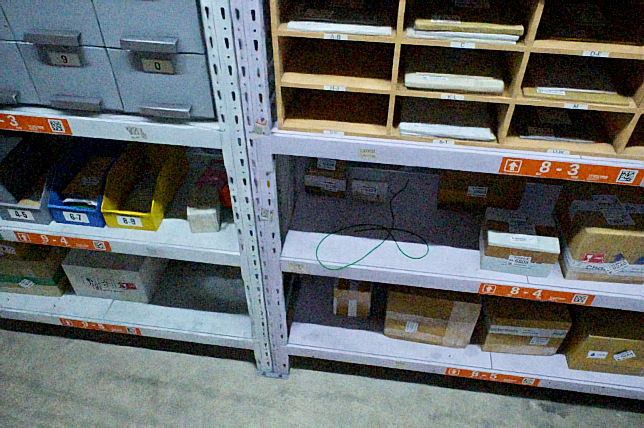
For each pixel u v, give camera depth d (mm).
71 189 1687
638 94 1116
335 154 1277
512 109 1155
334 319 1980
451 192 1682
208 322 1966
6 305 2019
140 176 1860
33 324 2194
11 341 2131
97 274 1940
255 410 1918
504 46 1062
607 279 1500
